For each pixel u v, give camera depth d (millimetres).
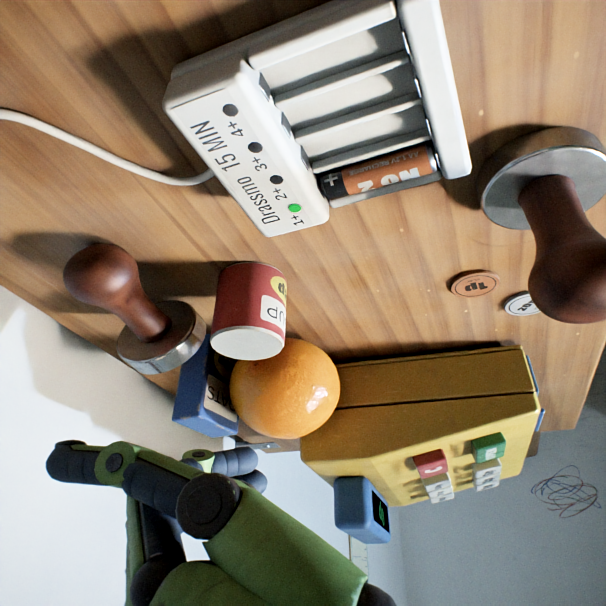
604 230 281
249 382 347
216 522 148
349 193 223
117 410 455
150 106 213
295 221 231
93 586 389
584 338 393
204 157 199
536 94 207
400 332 387
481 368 389
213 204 265
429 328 381
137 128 223
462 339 396
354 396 404
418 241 290
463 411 373
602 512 1545
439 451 381
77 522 386
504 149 227
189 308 332
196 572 138
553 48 190
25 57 195
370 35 175
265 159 199
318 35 165
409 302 349
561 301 193
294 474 848
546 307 200
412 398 390
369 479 425
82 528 389
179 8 178
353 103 198
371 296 342
